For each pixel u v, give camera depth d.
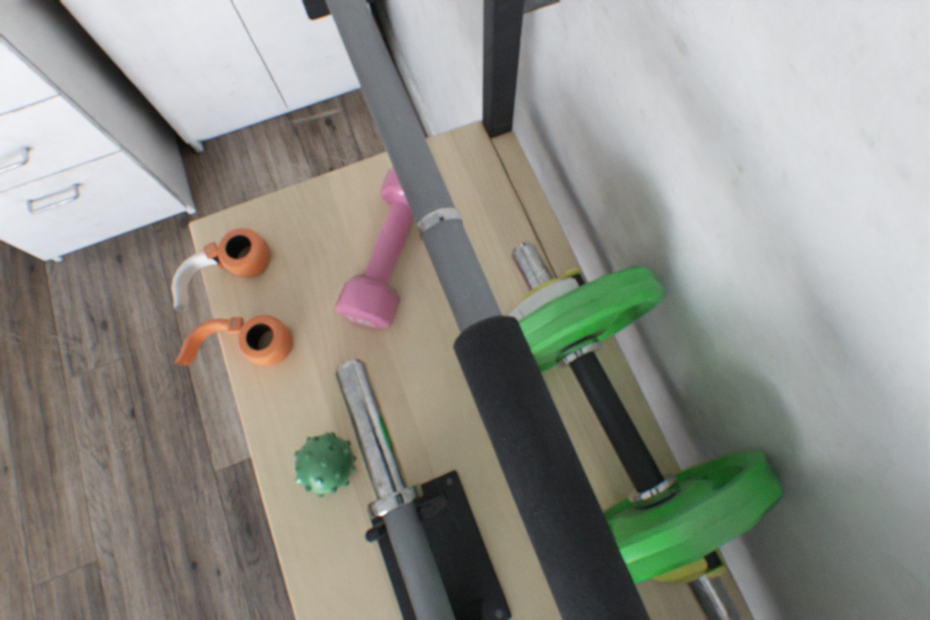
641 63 0.434
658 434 0.586
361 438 0.445
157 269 1.534
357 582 0.542
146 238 1.563
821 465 0.404
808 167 0.310
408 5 1.274
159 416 1.413
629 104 0.476
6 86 0.995
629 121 0.487
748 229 0.383
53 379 1.440
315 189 0.672
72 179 1.262
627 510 0.498
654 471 0.477
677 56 0.387
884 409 0.323
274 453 0.579
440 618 0.405
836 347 0.343
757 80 0.323
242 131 1.670
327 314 0.625
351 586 0.541
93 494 1.355
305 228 0.657
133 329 1.482
